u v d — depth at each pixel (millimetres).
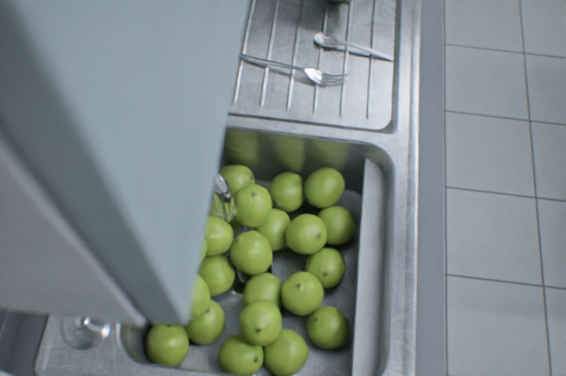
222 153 1019
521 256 1834
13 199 143
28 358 782
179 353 884
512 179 1954
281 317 969
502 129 2040
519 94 2108
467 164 1973
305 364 938
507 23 2254
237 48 322
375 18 1069
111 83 124
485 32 2230
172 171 194
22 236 168
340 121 970
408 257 862
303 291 896
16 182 133
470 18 2258
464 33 2224
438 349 808
